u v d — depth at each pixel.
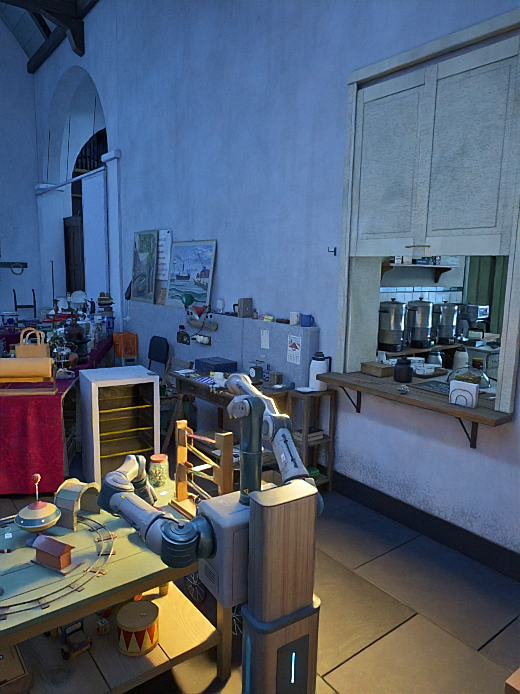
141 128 5.862
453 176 2.802
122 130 6.280
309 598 1.317
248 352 4.331
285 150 3.931
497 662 2.157
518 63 2.481
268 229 4.173
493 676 2.080
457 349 4.728
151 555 1.807
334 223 3.584
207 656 2.154
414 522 3.227
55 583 1.637
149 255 5.824
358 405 3.526
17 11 8.216
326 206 3.632
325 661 2.141
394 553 2.973
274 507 1.207
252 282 4.405
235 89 4.377
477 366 4.912
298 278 3.930
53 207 9.337
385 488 3.409
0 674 1.699
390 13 3.080
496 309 6.348
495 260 6.605
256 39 4.100
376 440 3.438
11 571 1.696
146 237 5.884
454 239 2.825
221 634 1.997
